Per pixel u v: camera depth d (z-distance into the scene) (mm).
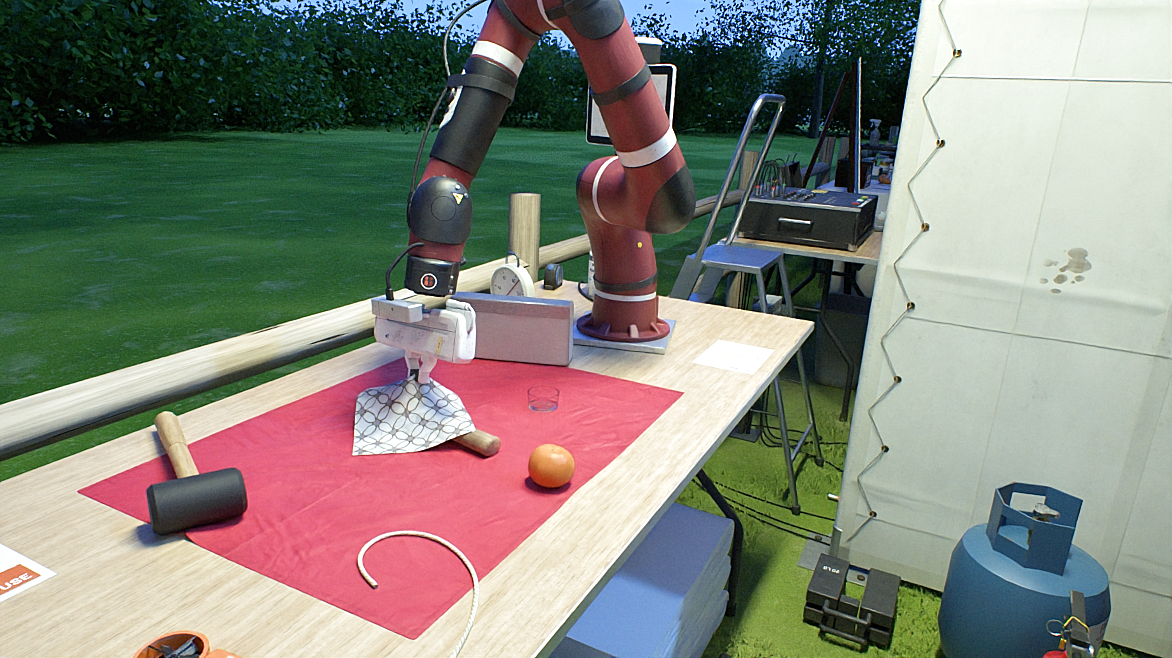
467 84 1262
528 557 869
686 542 1745
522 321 1467
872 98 30809
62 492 962
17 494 954
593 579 837
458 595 798
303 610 766
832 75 33019
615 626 1456
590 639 1420
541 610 781
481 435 1106
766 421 2996
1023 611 1560
